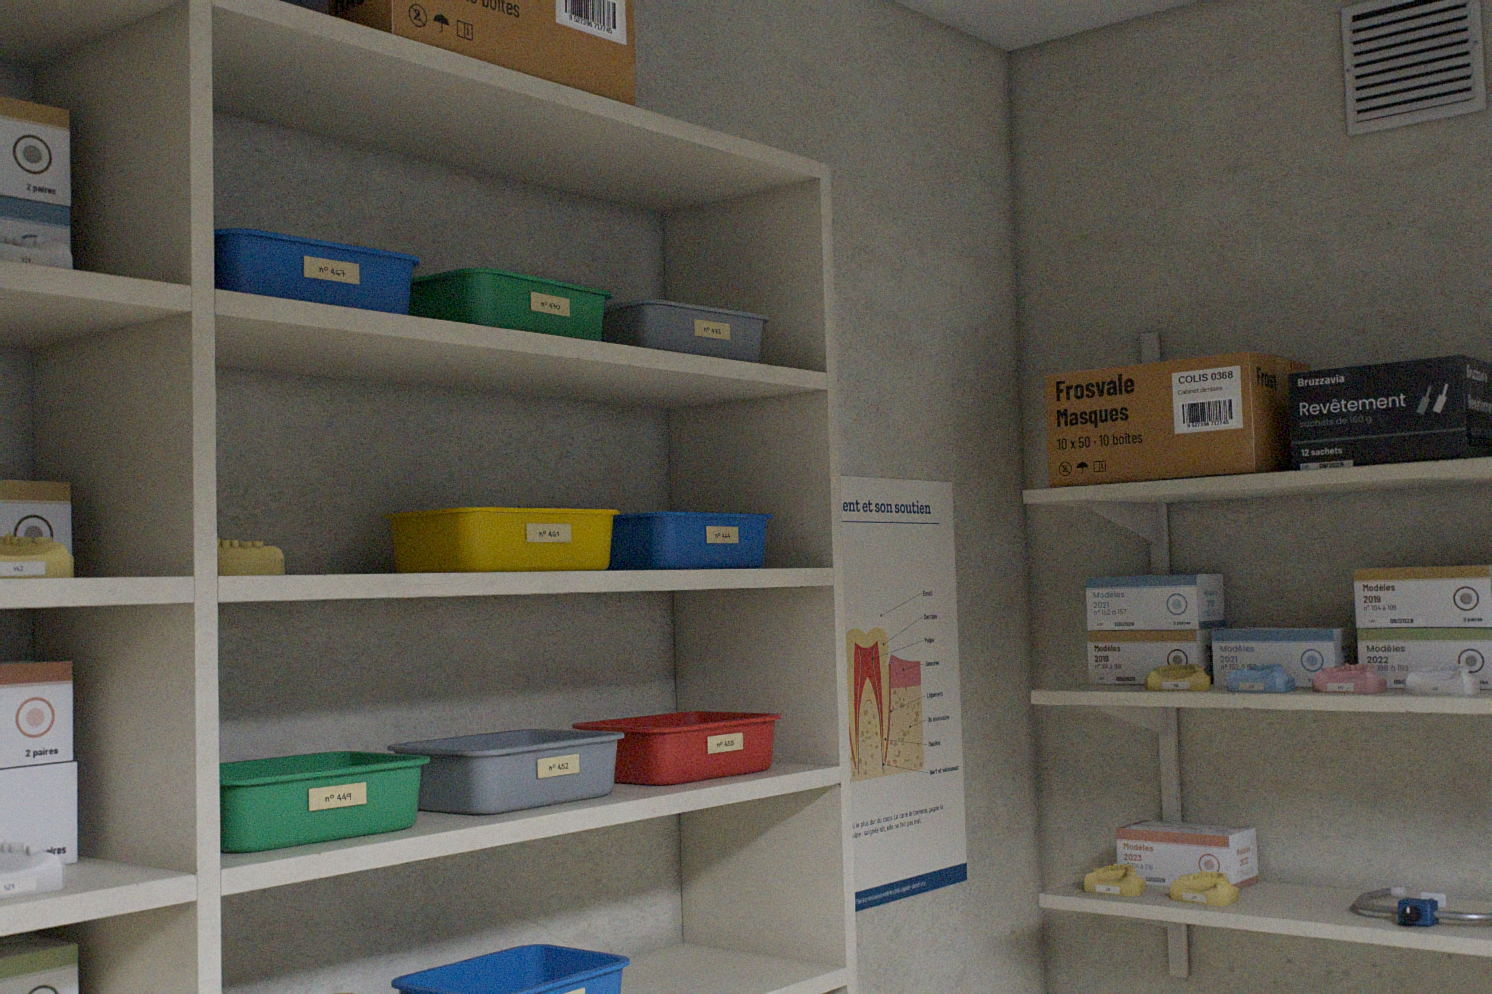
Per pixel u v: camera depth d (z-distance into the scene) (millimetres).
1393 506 2099
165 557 1157
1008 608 2380
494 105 1431
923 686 2199
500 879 1616
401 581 1269
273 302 1196
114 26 1210
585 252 1762
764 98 2017
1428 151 2084
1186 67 2296
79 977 1214
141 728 1170
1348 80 2144
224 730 1393
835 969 1658
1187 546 2274
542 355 1402
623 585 1455
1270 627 2148
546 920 1659
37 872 1059
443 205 1615
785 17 2061
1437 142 2078
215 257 1230
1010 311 2438
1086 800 2361
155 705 1159
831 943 1681
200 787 1126
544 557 1435
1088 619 2236
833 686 1689
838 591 1697
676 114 1890
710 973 1657
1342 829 2128
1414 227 2093
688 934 1804
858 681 2088
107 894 1070
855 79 2169
